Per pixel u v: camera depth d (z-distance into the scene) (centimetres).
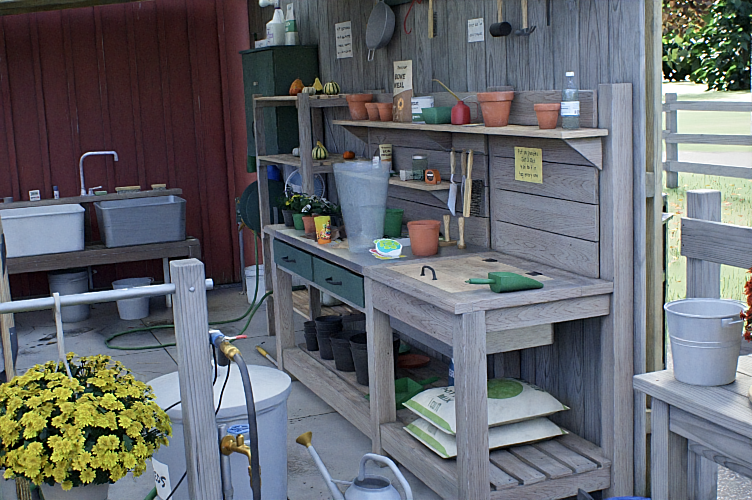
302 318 732.5
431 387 488.2
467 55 479.3
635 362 379.7
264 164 663.3
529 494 373.3
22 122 791.6
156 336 698.3
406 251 458.7
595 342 403.5
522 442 401.1
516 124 443.5
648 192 367.1
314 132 676.8
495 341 375.6
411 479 427.4
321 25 664.9
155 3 817.7
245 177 865.5
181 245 752.7
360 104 552.3
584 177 378.6
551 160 398.9
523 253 427.0
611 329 376.1
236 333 696.6
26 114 791.9
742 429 231.7
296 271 525.1
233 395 322.5
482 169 453.3
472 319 351.3
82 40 800.3
